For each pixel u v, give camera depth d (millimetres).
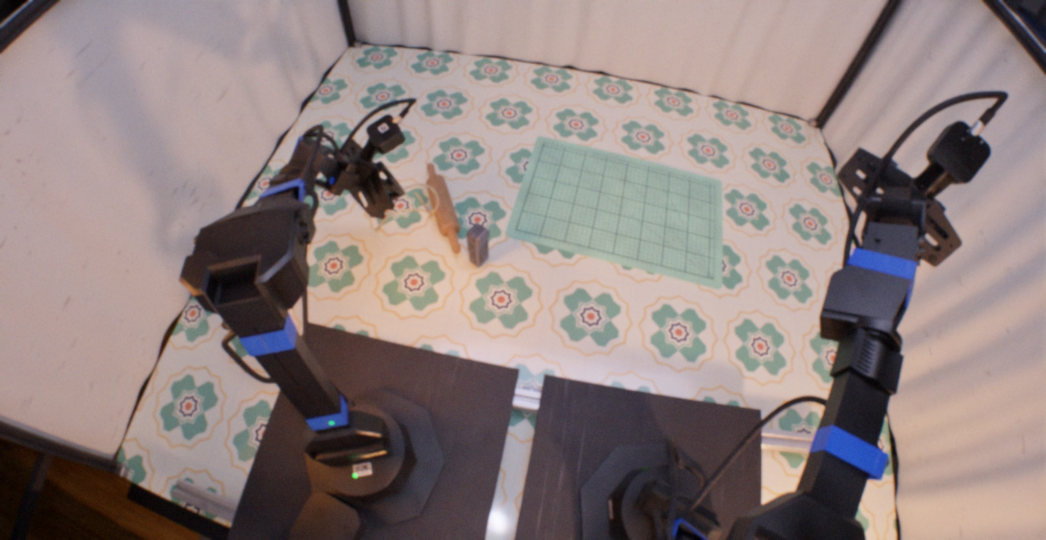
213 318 798
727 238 935
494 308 834
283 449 651
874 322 290
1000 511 426
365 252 887
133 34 566
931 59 711
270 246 330
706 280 875
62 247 526
